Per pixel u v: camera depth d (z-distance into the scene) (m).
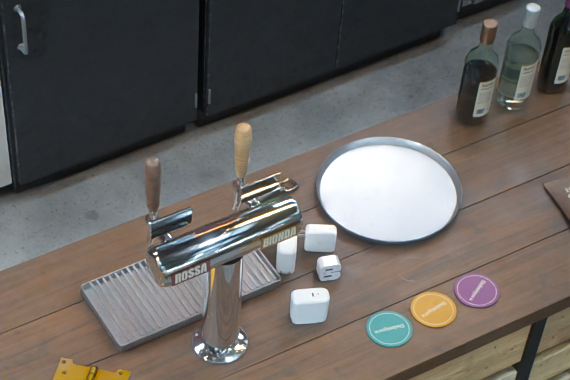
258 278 3.424
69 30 4.478
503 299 3.431
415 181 3.639
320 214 3.577
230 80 4.974
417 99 5.262
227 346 3.295
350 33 5.099
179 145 5.114
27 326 3.366
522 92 3.744
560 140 3.733
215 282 3.129
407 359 3.327
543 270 3.484
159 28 4.653
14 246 4.838
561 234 3.550
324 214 3.577
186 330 3.366
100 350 3.330
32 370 3.295
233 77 4.971
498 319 3.397
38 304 3.404
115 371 3.296
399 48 5.392
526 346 3.568
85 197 4.967
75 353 3.324
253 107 5.227
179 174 5.035
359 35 5.129
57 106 4.679
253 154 5.094
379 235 3.535
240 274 3.132
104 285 3.434
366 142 3.700
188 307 3.400
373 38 5.177
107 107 4.790
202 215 3.570
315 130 5.165
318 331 3.369
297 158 3.684
